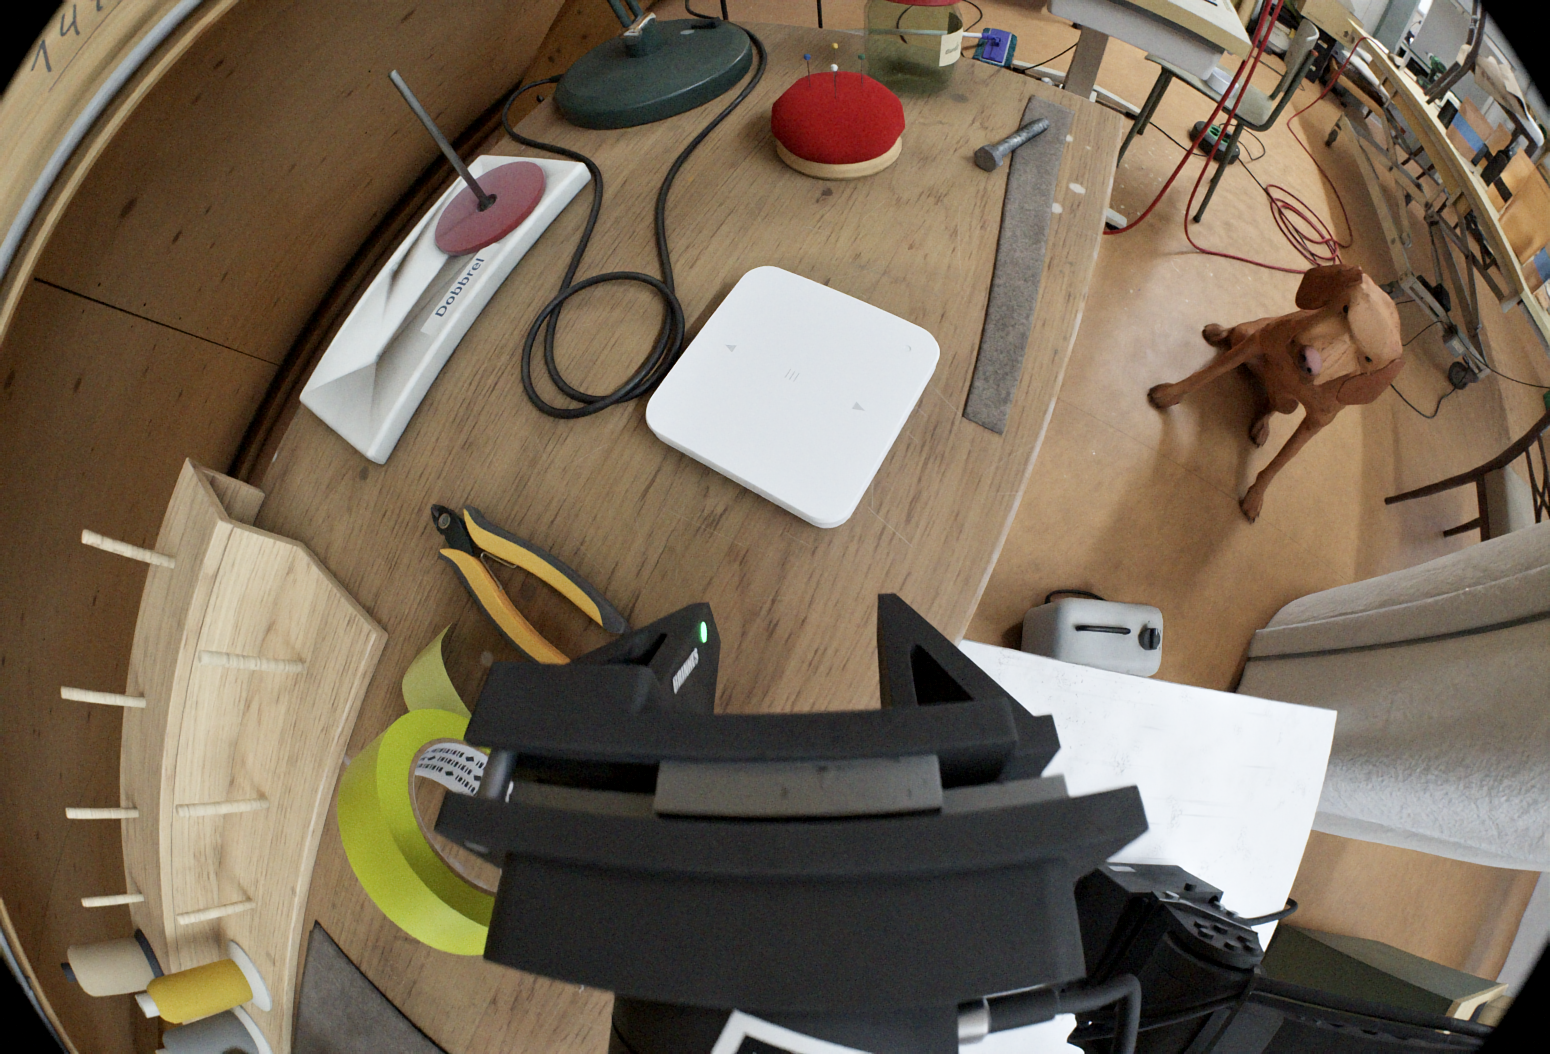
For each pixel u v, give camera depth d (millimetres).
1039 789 67
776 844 61
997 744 68
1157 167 1258
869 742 70
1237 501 986
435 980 189
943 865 55
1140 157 1274
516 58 1344
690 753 72
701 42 302
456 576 243
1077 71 820
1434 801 246
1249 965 117
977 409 230
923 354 220
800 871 57
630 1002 55
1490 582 265
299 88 421
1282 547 940
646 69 298
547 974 50
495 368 272
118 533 556
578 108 304
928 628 115
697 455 223
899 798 66
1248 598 930
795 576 223
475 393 269
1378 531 885
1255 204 1188
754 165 288
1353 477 936
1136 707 312
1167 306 1128
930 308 247
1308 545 926
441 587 243
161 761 163
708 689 122
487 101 1540
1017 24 1550
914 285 252
